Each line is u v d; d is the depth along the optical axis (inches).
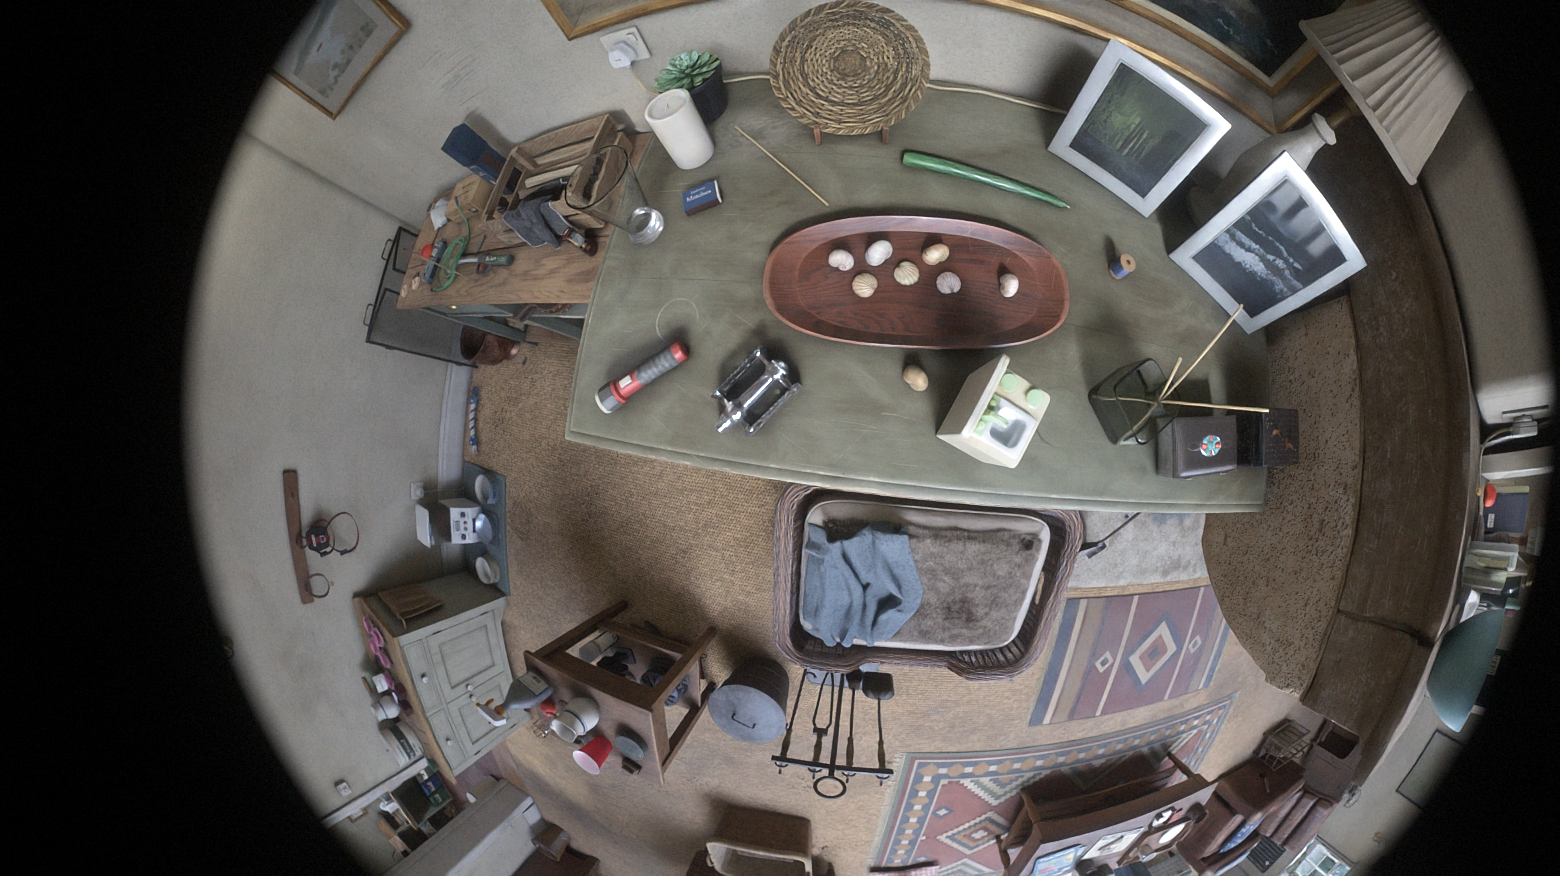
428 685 26.01
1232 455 15.84
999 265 18.25
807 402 18.09
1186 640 52.49
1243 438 16.38
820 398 18.10
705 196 18.43
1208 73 11.99
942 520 40.64
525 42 12.97
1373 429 9.38
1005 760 50.88
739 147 19.36
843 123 19.47
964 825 49.06
